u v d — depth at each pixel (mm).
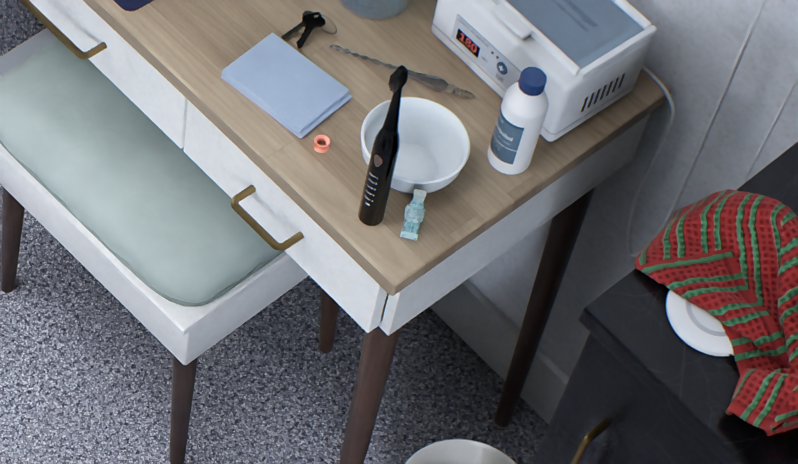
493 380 2653
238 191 2039
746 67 1881
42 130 2297
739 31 1860
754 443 1546
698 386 1577
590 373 1688
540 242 2401
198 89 1971
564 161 1922
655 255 1646
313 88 1957
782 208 1595
